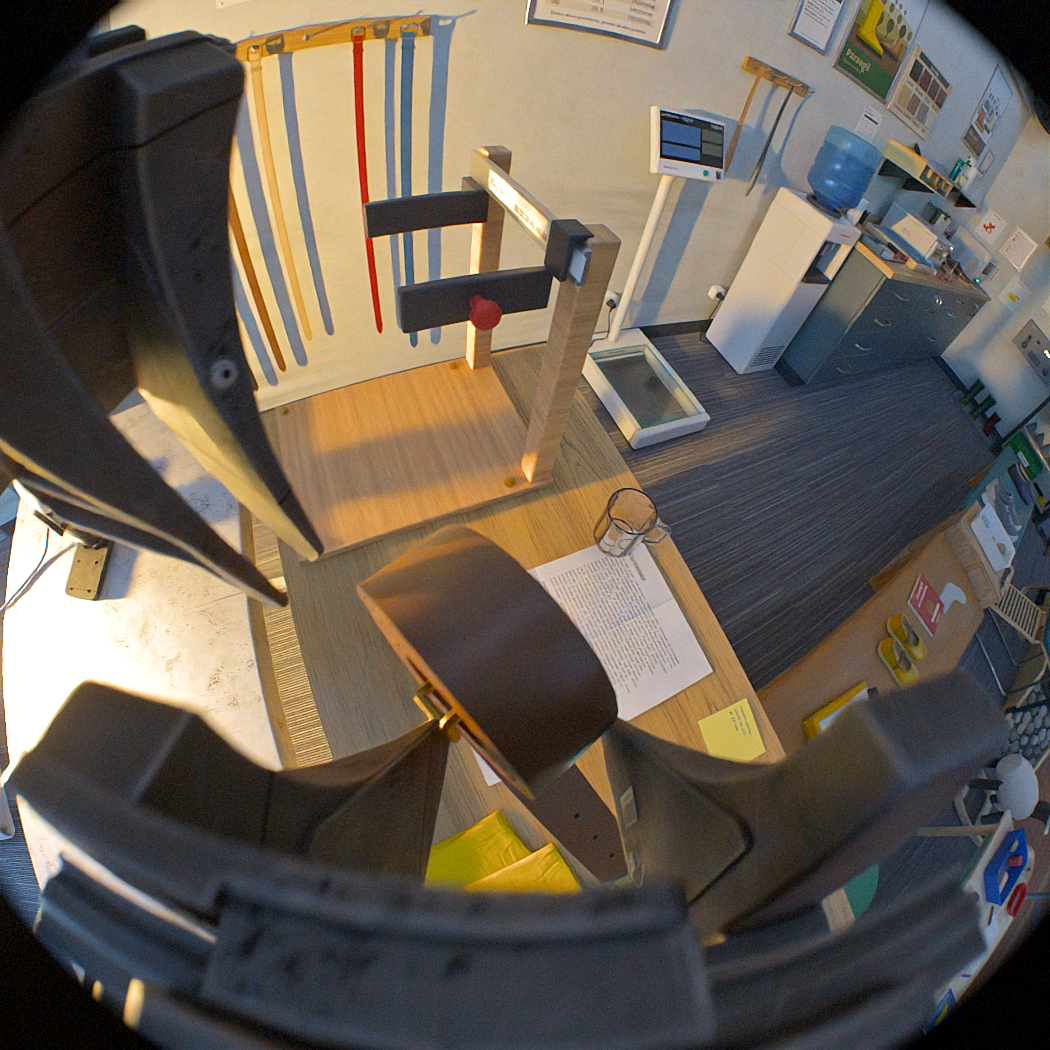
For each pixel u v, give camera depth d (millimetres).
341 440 566
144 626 386
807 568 1637
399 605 97
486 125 975
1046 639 1152
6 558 1071
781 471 1875
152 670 365
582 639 99
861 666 974
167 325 60
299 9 475
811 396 2214
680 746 86
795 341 2061
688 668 495
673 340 2217
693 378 2084
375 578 111
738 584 1556
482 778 409
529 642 95
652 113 999
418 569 107
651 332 2150
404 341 1591
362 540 504
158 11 277
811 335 1951
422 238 1244
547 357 409
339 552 501
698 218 1568
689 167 1142
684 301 2033
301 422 572
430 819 101
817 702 914
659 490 1711
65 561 392
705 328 2293
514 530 554
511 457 590
